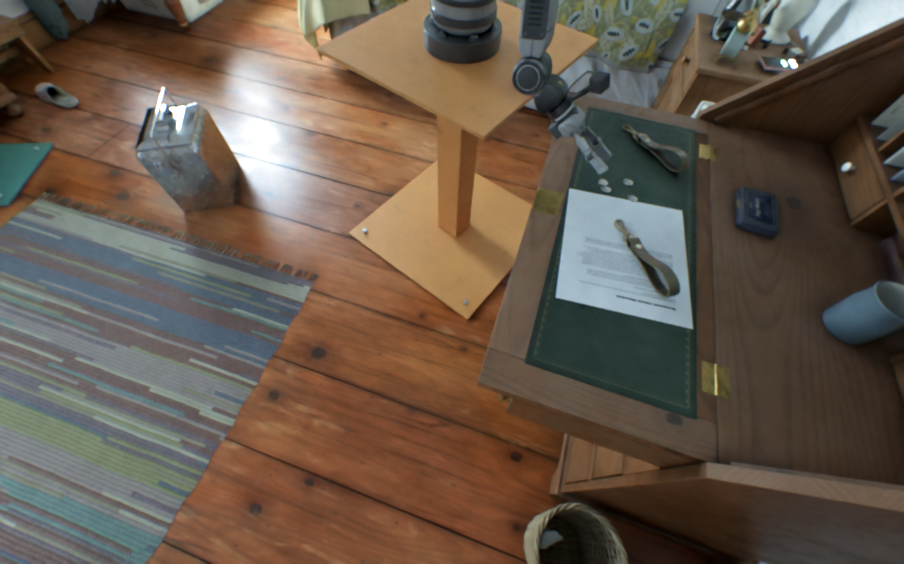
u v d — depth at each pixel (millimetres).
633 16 1555
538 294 602
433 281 1478
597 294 603
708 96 1297
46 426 1170
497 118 825
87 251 1516
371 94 2135
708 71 1229
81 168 1766
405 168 1827
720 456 482
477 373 1303
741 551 838
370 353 1330
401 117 2034
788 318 591
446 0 843
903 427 508
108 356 1293
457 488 1118
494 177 1812
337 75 2224
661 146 769
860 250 667
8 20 1940
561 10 1617
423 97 858
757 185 747
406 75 902
